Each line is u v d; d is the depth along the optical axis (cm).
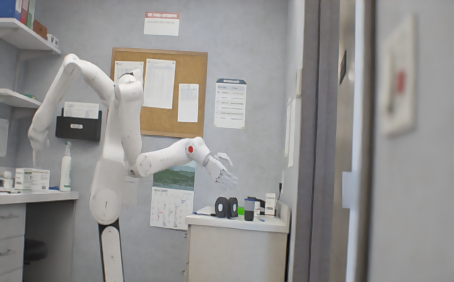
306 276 154.5
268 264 184.8
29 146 293.6
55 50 284.9
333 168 156.5
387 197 55.6
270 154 278.3
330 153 157.0
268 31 284.4
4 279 199.8
